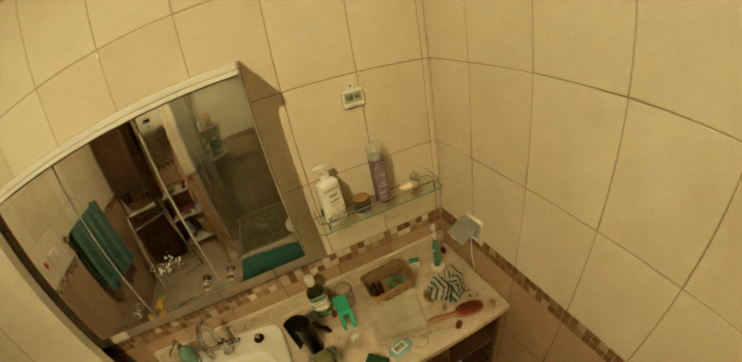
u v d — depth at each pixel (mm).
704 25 270
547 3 519
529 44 618
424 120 1130
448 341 1040
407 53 965
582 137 599
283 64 791
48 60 377
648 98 423
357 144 1042
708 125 335
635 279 577
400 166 1176
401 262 1331
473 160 1026
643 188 500
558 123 646
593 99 534
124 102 583
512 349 1256
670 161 426
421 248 1430
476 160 1013
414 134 1138
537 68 631
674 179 429
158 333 932
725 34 245
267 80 790
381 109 1023
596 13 436
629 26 392
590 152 594
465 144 1031
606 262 649
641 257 548
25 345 467
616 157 538
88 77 484
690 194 405
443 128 1118
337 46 843
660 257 501
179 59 625
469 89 891
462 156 1078
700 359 429
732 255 344
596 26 451
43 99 411
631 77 438
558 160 690
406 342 1035
